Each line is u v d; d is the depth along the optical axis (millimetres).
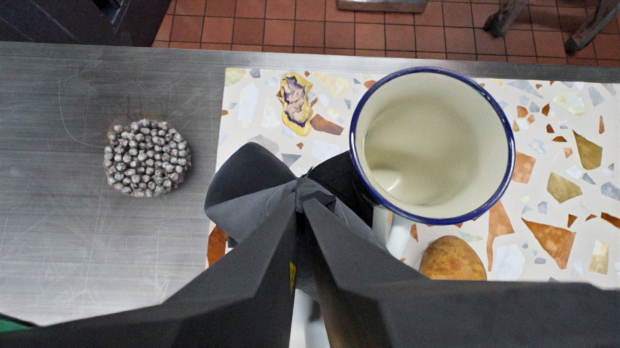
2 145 302
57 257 278
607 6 1207
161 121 311
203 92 320
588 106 325
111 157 272
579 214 298
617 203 301
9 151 300
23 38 868
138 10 1206
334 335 61
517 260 286
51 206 289
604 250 290
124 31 1161
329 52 1359
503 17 1309
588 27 1276
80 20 966
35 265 276
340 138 310
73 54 327
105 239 283
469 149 206
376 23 1403
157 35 1358
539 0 1452
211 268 56
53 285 273
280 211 83
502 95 326
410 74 191
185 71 325
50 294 271
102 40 1070
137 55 328
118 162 272
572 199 301
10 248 279
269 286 56
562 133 317
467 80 189
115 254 280
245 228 177
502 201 299
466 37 1395
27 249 279
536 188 303
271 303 57
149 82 321
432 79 195
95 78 321
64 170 297
